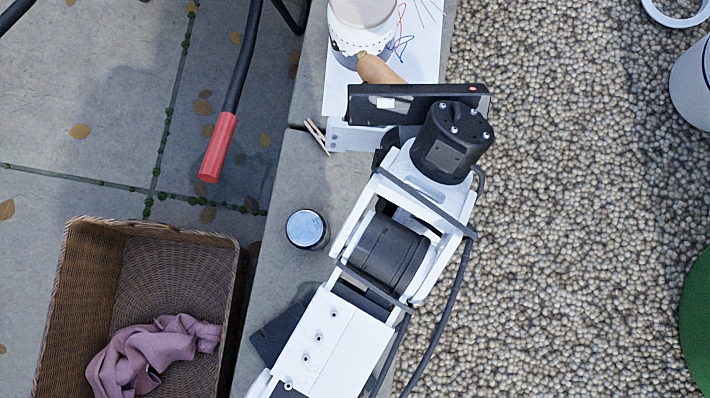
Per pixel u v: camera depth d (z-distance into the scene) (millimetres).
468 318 1224
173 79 1397
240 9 1420
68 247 1112
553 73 1296
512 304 1227
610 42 1305
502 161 1269
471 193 387
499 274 1236
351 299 364
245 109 1386
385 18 672
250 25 968
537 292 1231
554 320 1223
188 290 1319
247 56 943
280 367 360
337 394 358
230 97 888
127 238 1330
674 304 1227
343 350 359
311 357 360
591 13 1314
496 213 1254
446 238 367
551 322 1222
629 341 1217
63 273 1106
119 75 1398
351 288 396
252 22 971
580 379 1207
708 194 1258
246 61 938
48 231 1347
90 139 1377
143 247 1333
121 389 1236
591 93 1289
